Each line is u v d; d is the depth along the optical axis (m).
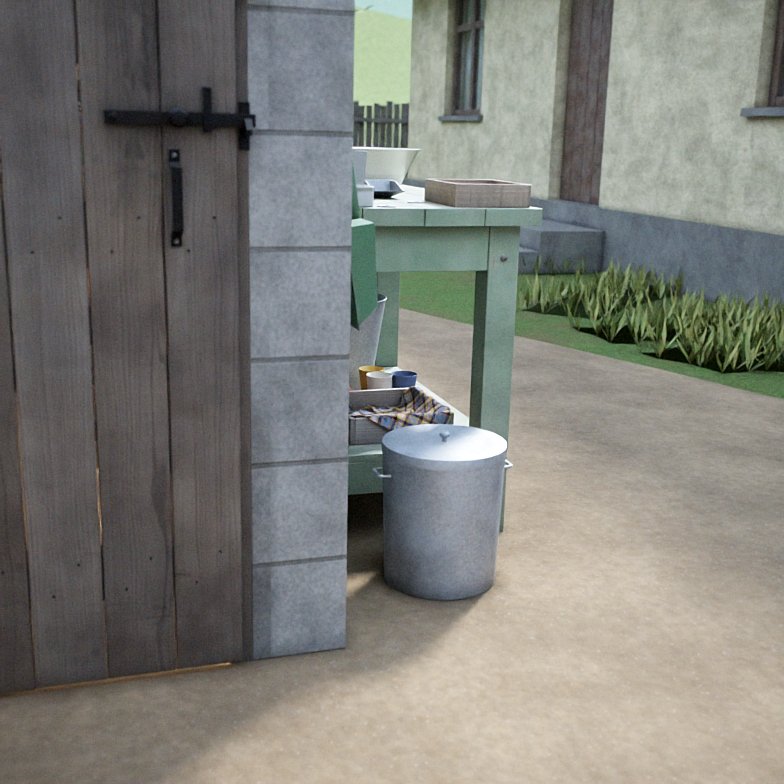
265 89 1.727
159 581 1.861
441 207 2.386
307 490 1.930
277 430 1.883
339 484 1.947
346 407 1.912
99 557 1.816
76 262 1.682
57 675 1.846
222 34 1.663
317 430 1.906
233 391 1.815
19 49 1.579
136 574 1.844
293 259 1.813
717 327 5.342
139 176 1.679
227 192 1.727
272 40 1.711
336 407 1.906
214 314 1.771
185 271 1.738
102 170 1.659
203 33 1.654
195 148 1.694
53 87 1.607
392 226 2.335
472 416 2.618
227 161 1.714
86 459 1.766
